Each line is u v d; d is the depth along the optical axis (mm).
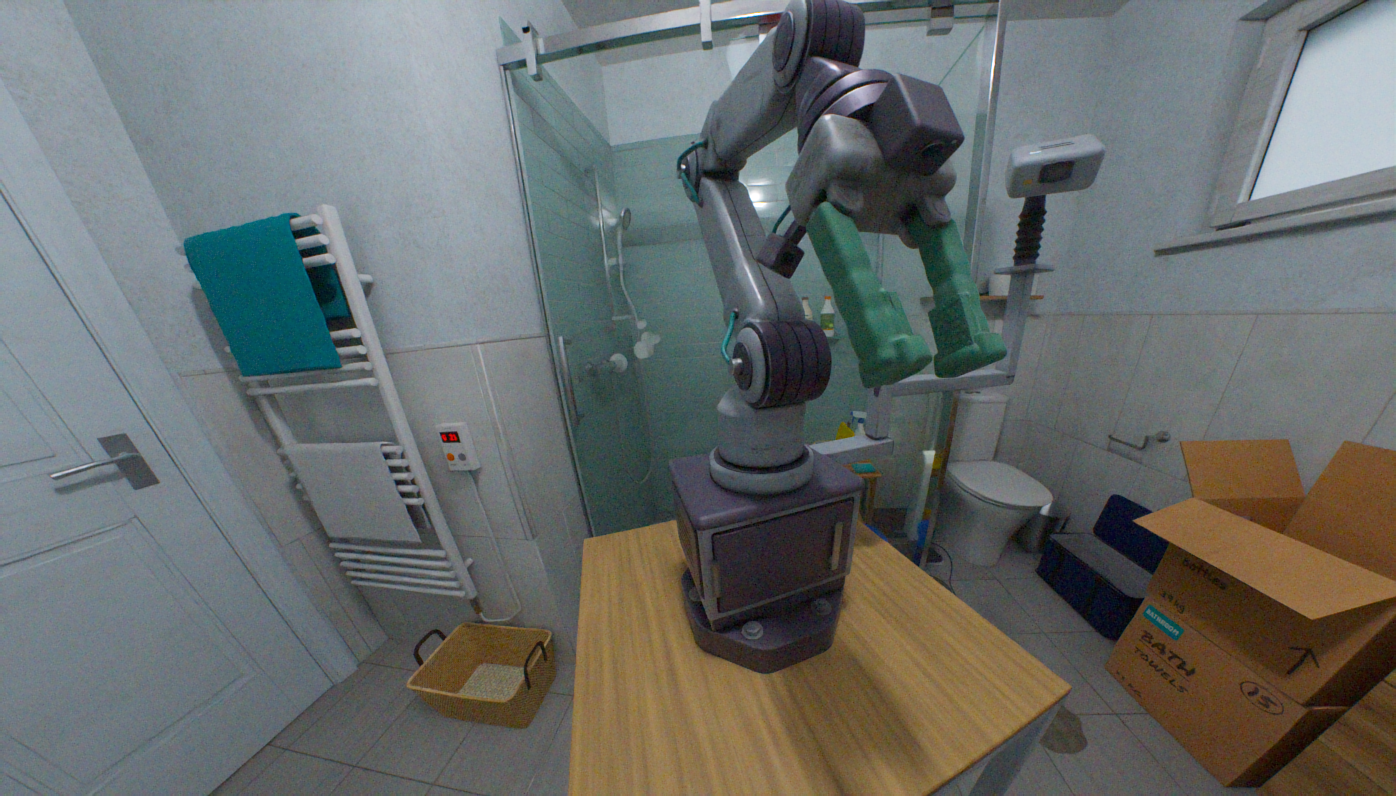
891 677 351
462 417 861
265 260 655
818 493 353
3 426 549
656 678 370
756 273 305
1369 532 647
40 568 582
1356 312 673
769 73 211
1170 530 750
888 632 407
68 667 605
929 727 299
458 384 828
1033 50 1226
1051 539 1355
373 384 766
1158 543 1100
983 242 1515
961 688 330
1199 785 706
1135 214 1160
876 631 410
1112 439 1247
